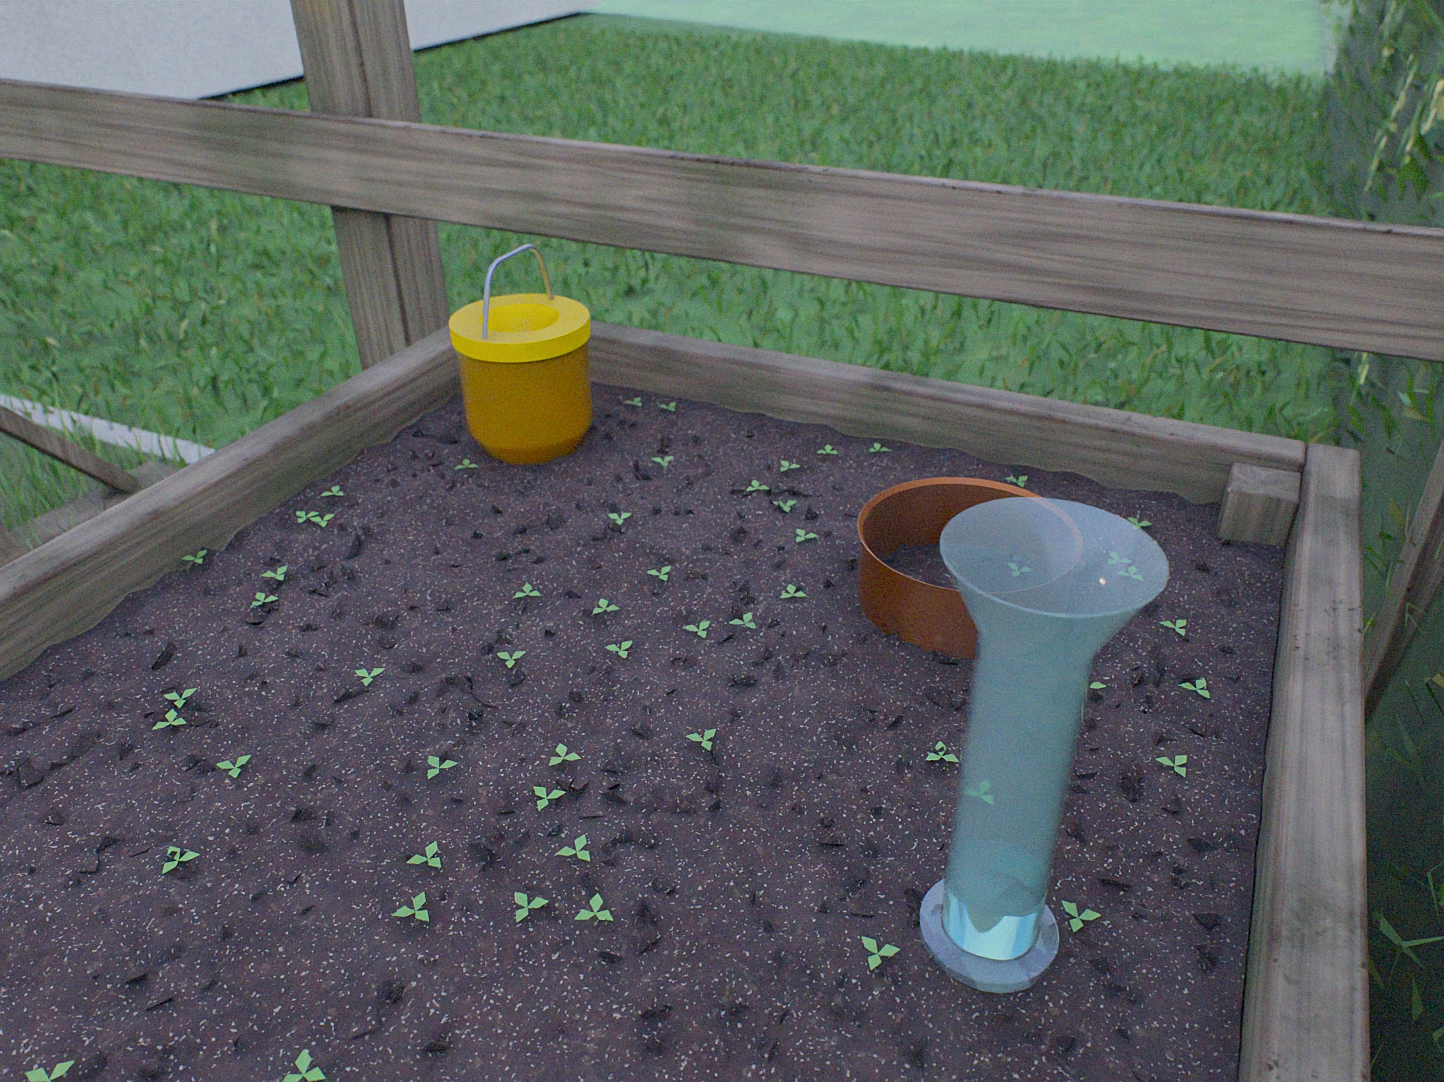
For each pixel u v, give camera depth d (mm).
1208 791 570
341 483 864
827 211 899
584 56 4010
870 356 1741
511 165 1006
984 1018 465
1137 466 833
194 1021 466
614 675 654
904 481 849
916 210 868
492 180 1022
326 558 767
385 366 933
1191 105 3225
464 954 496
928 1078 442
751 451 890
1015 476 853
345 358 1726
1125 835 552
